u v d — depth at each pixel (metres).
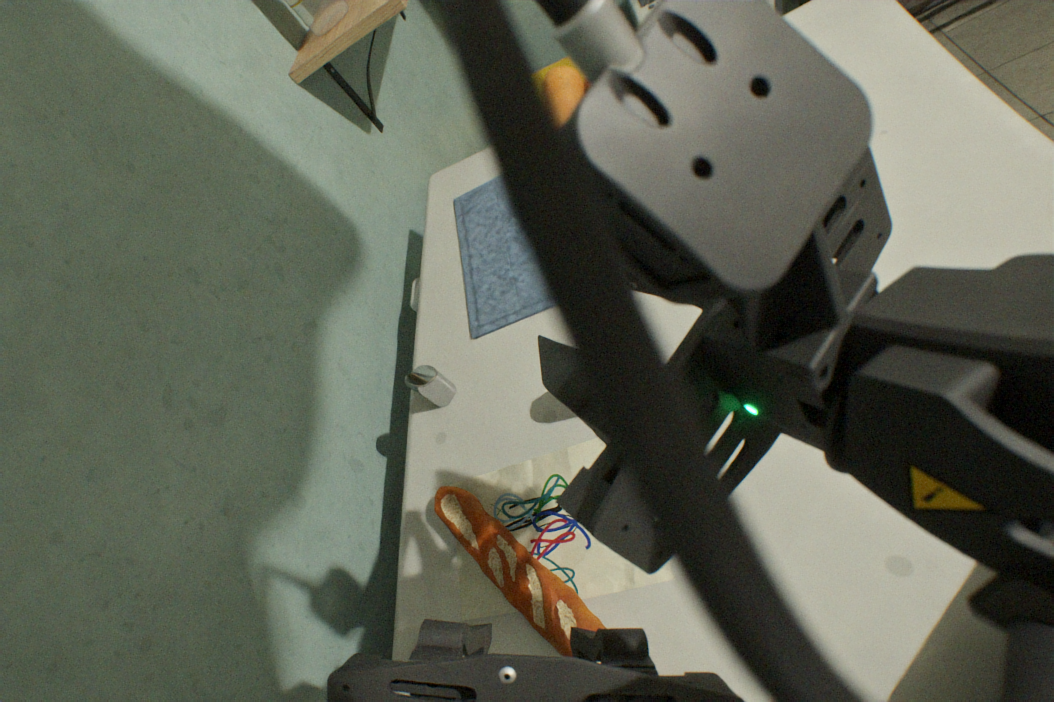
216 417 0.464
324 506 0.558
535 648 0.371
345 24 0.623
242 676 0.414
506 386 0.495
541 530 0.412
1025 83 1.070
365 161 0.796
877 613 0.263
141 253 0.427
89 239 0.384
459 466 0.486
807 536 0.300
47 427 0.329
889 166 0.364
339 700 0.173
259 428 0.506
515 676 0.163
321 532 0.544
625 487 0.138
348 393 0.639
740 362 0.123
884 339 0.095
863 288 0.099
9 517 0.296
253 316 0.531
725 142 0.078
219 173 0.526
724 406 0.145
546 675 0.162
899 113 0.377
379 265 0.764
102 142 0.408
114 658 0.329
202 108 0.519
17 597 0.289
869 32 0.424
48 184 0.361
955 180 0.335
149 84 0.462
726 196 0.079
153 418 0.407
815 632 0.276
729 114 0.078
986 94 0.352
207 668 0.388
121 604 0.344
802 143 0.078
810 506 0.306
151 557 0.375
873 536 0.279
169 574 0.384
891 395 0.087
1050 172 0.310
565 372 0.183
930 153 0.352
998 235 0.308
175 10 0.509
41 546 0.308
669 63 0.077
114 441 0.372
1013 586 0.083
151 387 0.412
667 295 0.100
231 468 0.465
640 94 0.079
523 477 0.443
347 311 0.674
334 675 0.175
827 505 0.300
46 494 0.319
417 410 0.547
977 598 0.085
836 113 0.078
